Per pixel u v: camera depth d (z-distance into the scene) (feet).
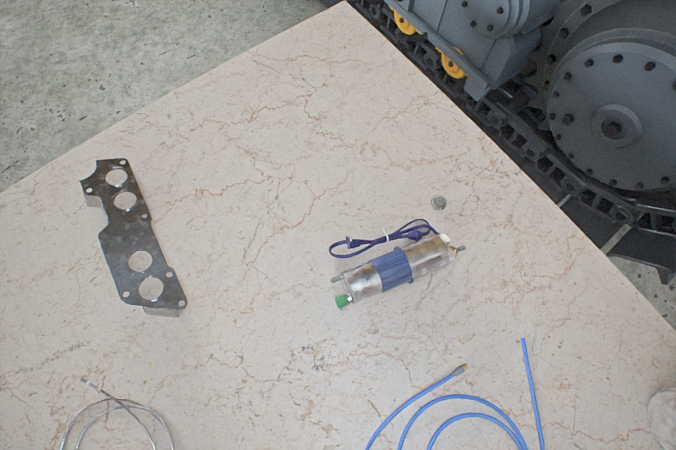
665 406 1.582
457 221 2.027
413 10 4.718
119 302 1.826
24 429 1.594
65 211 2.000
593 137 3.483
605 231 4.265
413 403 1.689
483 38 4.034
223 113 2.257
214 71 2.379
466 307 1.856
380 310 1.843
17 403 1.634
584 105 3.373
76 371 1.699
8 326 1.763
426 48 5.263
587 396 1.707
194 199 2.043
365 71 2.400
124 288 1.705
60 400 1.648
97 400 1.656
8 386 1.659
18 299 1.815
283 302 1.848
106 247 1.779
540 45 4.198
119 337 1.764
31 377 1.680
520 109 5.044
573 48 3.318
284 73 2.381
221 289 1.864
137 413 1.642
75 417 1.613
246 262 1.919
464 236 1.996
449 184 2.109
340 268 1.918
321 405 1.679
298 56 2.436
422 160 2.163
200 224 1.990
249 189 2.072
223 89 2.325
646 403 1.695
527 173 4.863
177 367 1.722
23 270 1.871
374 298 1.865
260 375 1.720
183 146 2.166
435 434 1.626
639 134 3.062
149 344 1.757
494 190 2.101
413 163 2.154
